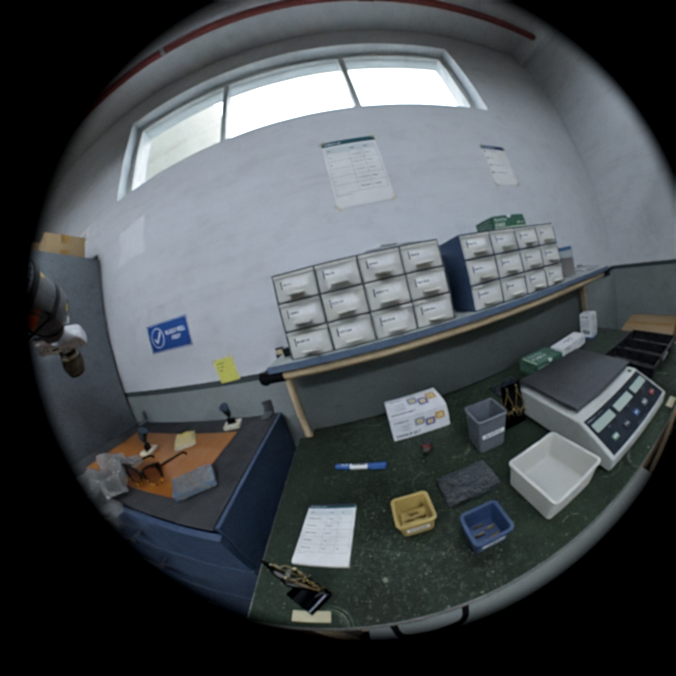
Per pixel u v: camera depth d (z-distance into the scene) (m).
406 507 0.294
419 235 0.718
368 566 0.190
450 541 0.206
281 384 0.693
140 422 0.612
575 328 0.795
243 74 0.685
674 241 0.356
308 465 0.492
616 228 0.735
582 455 0.208
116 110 0.474
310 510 0.326
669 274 0.425
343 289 0.546
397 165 0.706
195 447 0.459
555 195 0.771
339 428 0.665
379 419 0.672
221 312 0.671
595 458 0.179
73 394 0.332
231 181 0.659
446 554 0.184
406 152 0.708
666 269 0.441
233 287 0.673
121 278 0.620
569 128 0.764
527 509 0.203
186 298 0.657
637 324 0.555
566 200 0.779
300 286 0.497
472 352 0.744
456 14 0.509
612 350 0.444
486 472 0.317
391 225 0.709
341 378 0.708
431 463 0.414
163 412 0.651
